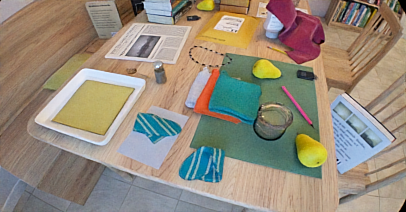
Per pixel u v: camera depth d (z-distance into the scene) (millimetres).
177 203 1085
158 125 535
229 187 434
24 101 1000
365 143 588
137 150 497
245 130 529
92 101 601
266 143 502
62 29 1126
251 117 537
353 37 2234
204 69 678
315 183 432
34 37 963
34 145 826
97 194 1114
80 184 1011
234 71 686
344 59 1211
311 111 565
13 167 751
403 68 1862
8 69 867
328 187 424
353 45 1213
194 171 450
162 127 529
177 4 882
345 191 732
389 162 1185
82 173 1013
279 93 616
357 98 1575
